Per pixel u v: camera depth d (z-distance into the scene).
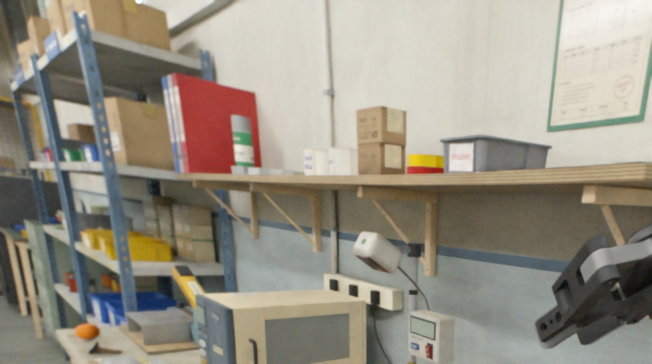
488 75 1.282
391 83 1.578
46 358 4.573
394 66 1.557
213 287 3.128
